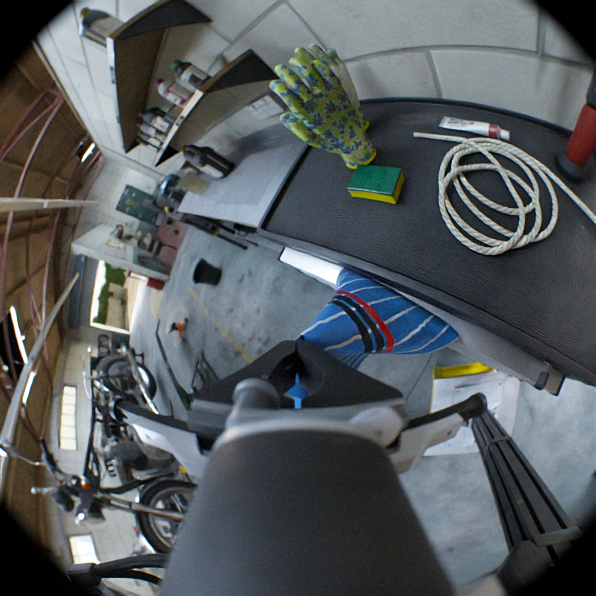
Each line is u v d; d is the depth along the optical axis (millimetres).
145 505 394
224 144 924
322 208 350
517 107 109
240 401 57
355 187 291
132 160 1565
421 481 715
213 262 2520
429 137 244
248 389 63
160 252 4787
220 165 826
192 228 3427
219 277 2302
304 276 1613
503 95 112
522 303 140
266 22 152
